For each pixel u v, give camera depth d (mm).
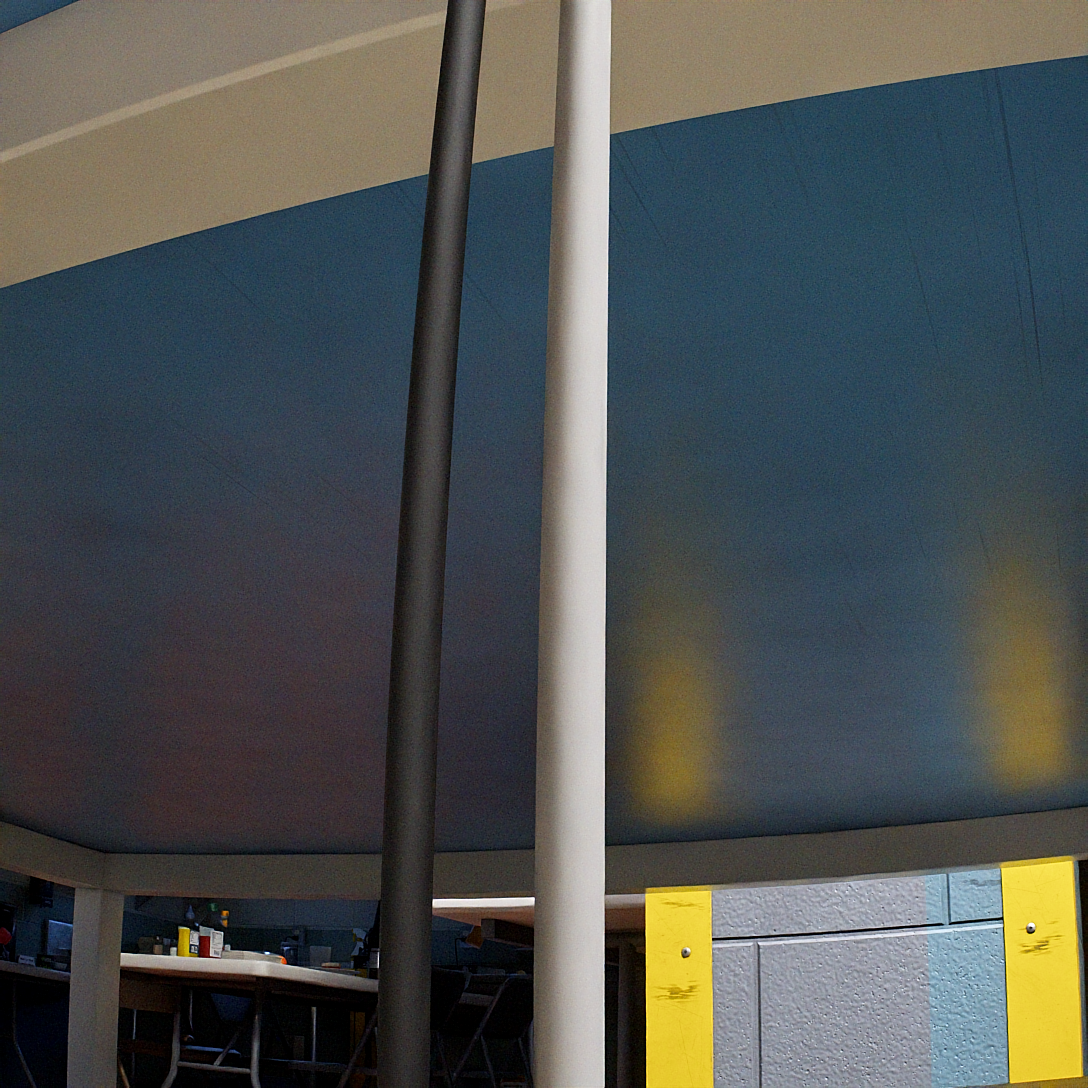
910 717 827
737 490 512
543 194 342
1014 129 315
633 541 558
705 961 1405
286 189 268
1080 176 331
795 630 665
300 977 3854
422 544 114
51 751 947
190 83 239
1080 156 323
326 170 263
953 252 365
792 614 643
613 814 1111
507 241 361
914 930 1349
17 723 870
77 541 558
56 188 263
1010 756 938
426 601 112
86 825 1255
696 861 1227
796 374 430
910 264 371
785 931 1394
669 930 1431
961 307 391
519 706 794
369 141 255
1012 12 220
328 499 518
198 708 812
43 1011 5811
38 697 803
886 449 479
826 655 704
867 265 372
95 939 1386
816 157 328
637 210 349
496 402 446
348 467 491
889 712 814
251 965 3695
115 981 1396
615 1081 6544
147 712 826
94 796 1106
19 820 1258
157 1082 6693
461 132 131
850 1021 1334
